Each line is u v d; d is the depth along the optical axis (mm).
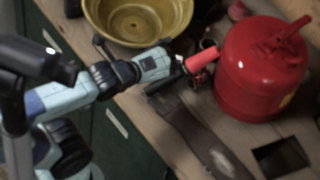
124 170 2263
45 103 1437
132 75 1586
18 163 1295
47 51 1121
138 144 2041
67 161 1607
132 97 1925
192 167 1830
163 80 1888
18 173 1332
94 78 1538
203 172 1826
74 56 2109
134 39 2025
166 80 1886
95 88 1517
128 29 2036
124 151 2173
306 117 1962
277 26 1847
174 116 1894
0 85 1083
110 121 2144
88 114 2268
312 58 2080
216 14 2126
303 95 2002
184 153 1850
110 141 2237
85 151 1629
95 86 1522
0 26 2577
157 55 1658
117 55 1996
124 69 1587
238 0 2168
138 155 2087
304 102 1989
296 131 1932
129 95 1927
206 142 1862
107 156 2339
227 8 2144
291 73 1775
